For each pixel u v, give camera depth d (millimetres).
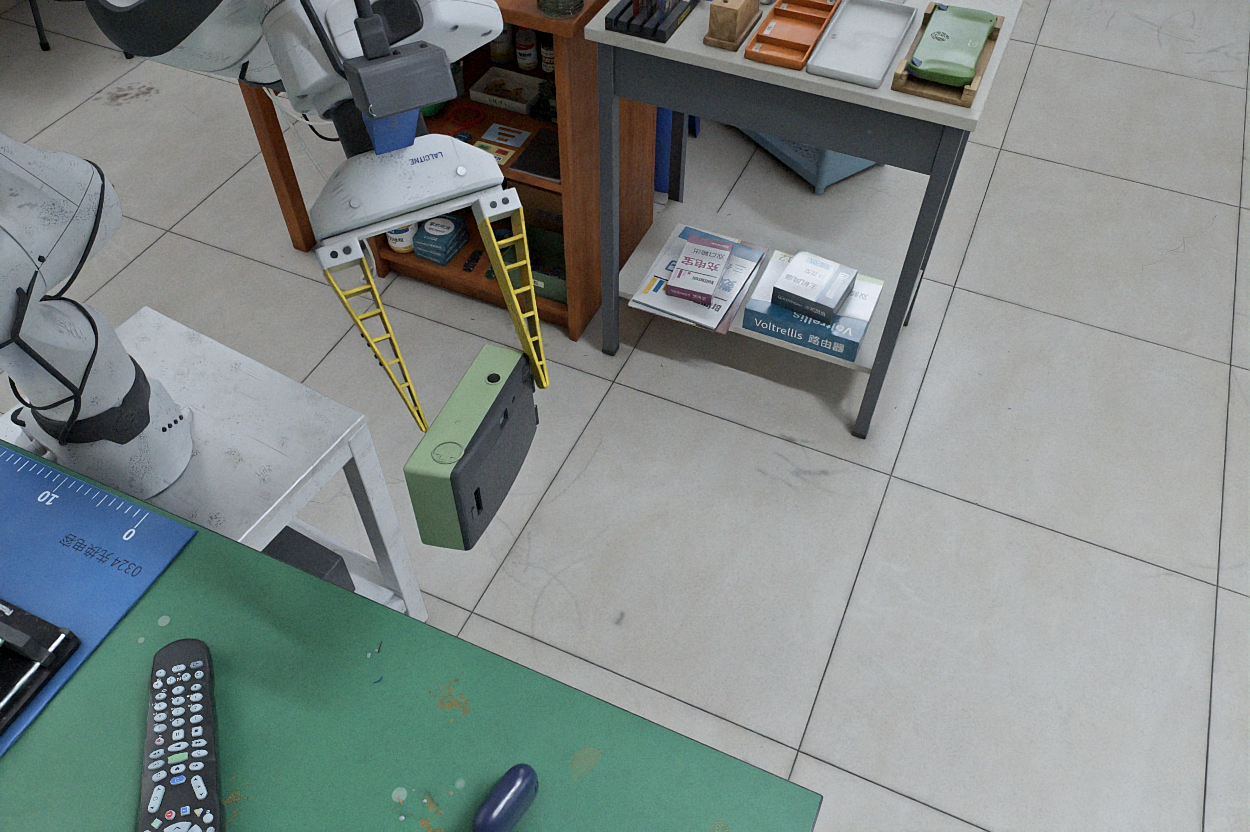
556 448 1924
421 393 2016
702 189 2466
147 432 1116
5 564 866
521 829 726
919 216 1520
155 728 748
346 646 822
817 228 2369
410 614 1591
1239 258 2307
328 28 514
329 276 544
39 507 906
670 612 1692
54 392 1008
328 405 1246
